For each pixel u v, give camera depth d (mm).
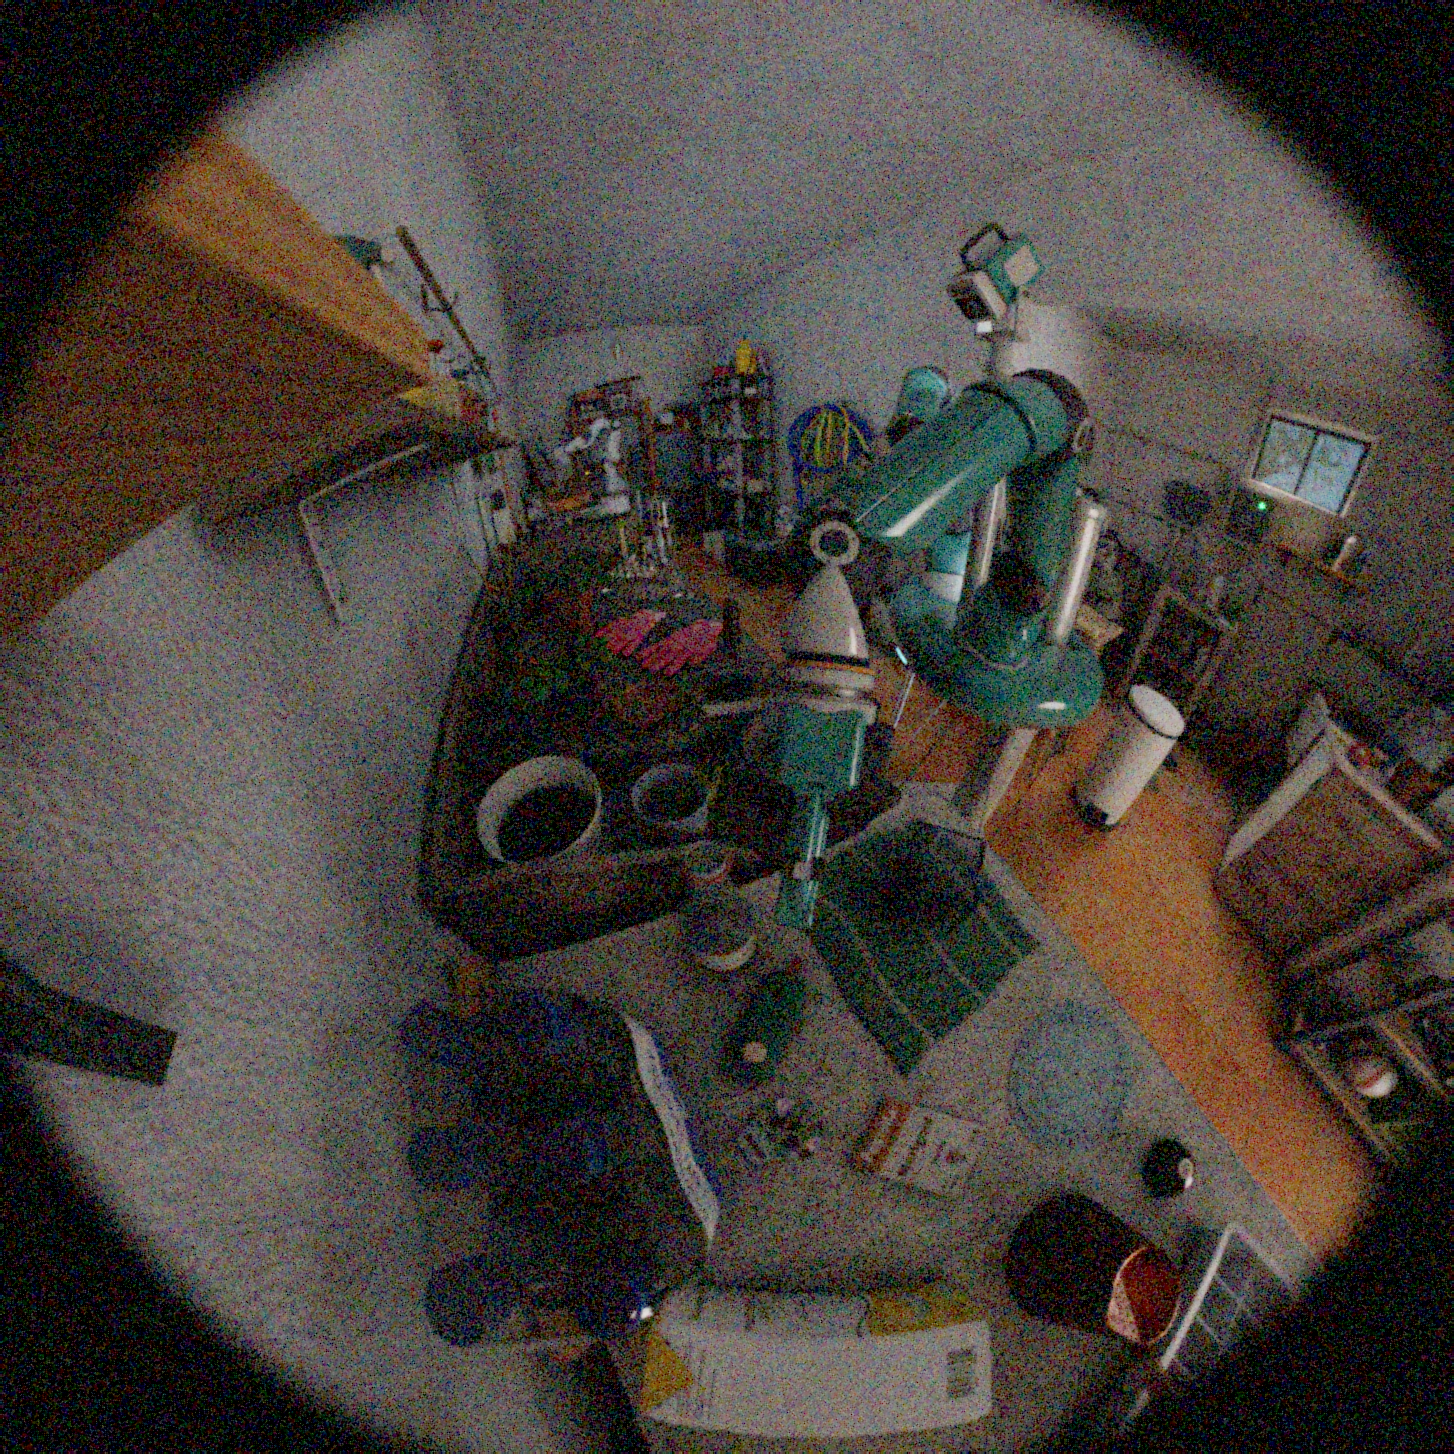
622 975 341
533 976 330
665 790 514
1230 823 1137
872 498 224
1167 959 803
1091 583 1935
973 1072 234
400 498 437
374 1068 134
